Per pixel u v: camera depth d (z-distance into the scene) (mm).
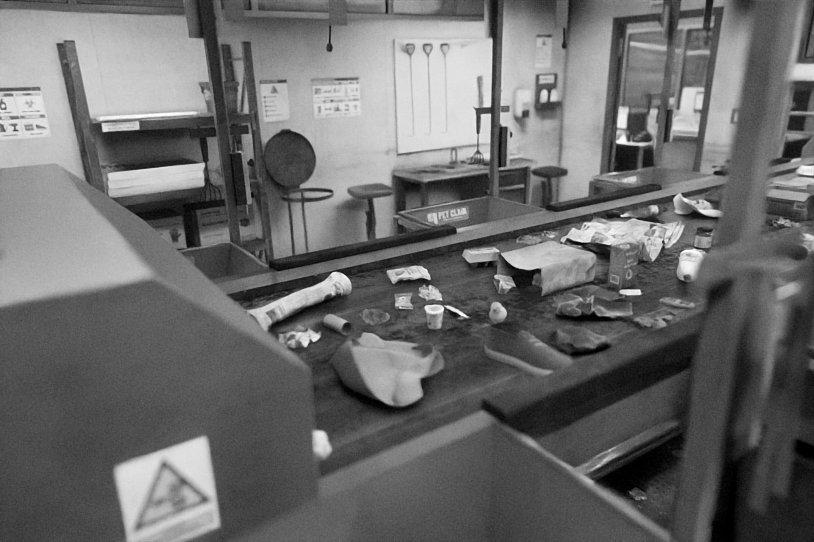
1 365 767
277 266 2377
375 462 1214
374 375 1650
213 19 2476
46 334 785
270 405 1002
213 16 2474
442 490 1261
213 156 4352
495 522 1308
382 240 2659
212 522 998
